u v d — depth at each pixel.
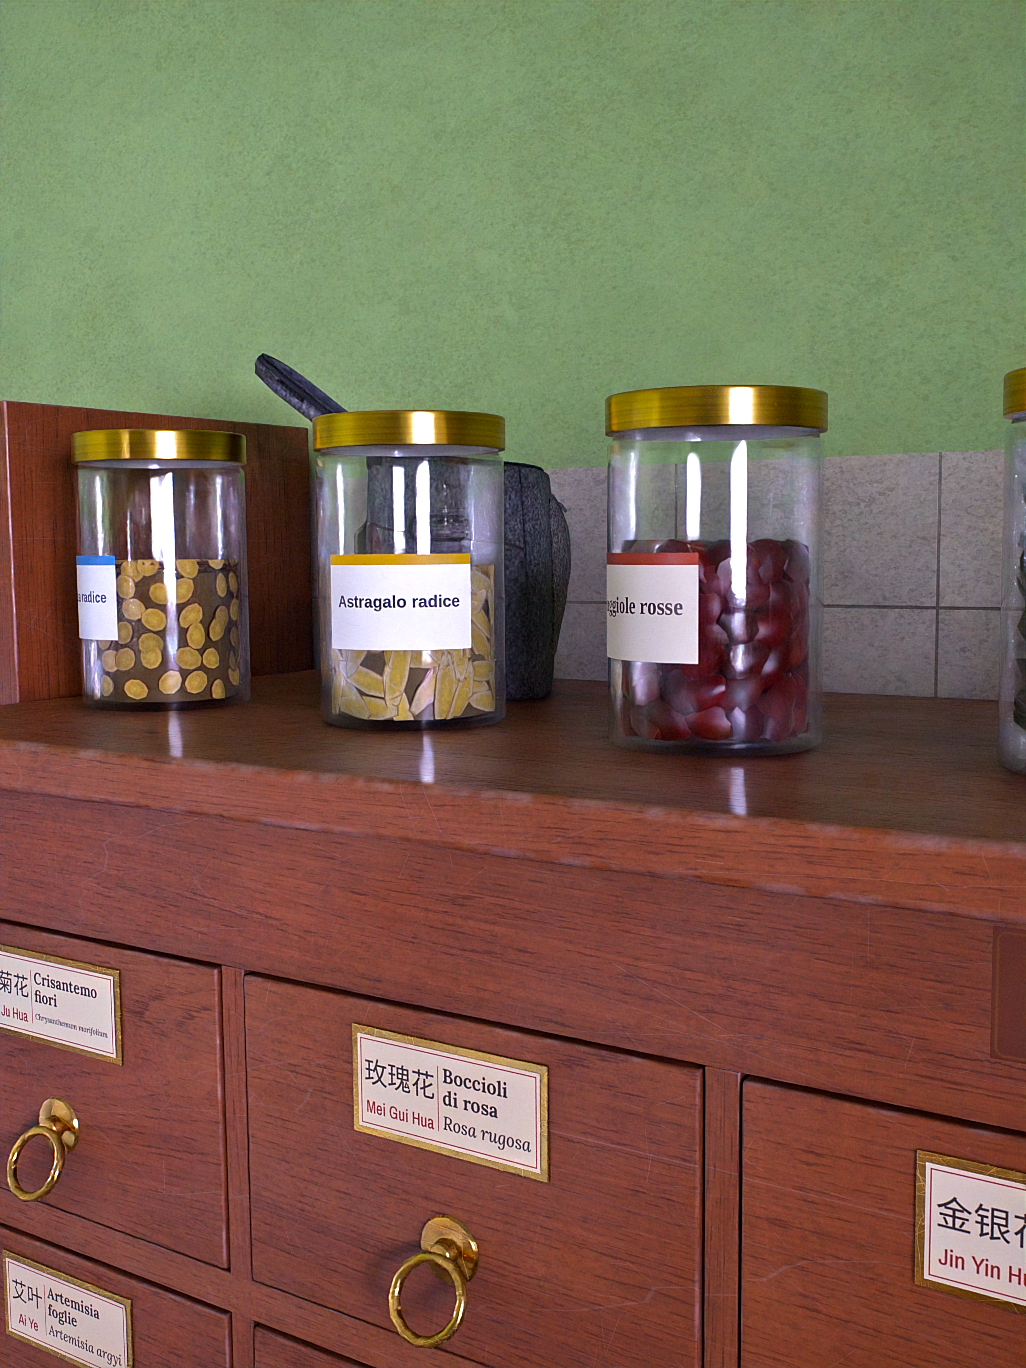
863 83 0.998
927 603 1.006
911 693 1.017
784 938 0.586
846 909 0.570
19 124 1.475
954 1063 0.552
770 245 1.046
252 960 0.753
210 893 0.766
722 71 1.054
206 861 0.765
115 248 1.415
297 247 1.288
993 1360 0.551
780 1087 0.592
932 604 1.004
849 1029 0.574
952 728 0.831
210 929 0.768
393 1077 0.702
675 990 0.616
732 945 0.599
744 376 1.065
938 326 0.985
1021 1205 0.539
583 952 0.640
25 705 0.999
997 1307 0.549
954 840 0.526
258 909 0.747
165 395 1.395
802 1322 0.594
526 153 1.151
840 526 1.035
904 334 0.998
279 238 1.299
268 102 1.292
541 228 1.149
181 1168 0.794
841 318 1.021
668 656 0.724
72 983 0.829
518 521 0.984
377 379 1.252
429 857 0.683
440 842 0.654
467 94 1.176
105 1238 0.838
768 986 0.592
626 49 1.095
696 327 1.083
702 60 1.062
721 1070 0.607
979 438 0.976
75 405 1.466
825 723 0.859
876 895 0.542
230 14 1.307
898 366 1.002
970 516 0.984
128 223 1.402
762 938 0.591
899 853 0.536
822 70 1.013
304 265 1.286
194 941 0.776
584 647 1.161
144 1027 0.801
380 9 1.216
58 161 1.448
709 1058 0.610
